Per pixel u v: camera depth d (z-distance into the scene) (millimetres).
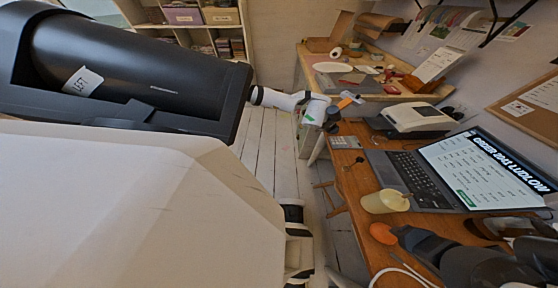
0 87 84
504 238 372
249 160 1458
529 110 497
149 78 105
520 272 114
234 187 56
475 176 460
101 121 86
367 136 741
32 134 50
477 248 159
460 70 701
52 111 91
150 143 51
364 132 763
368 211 478
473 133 490
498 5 584
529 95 499
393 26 992
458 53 619
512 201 389
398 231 248
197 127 114
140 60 102
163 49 109
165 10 1195
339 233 1003
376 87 735
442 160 546
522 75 523
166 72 106
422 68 760
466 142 500
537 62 494
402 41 1033
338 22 1297
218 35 1547
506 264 123
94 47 95
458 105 694
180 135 73
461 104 688
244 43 1535
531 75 505
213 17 1230
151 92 110
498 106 569
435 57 708
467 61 676
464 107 672
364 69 1014
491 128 597
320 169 1377
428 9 771
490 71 602
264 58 1803
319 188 1240
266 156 1493
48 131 57
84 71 96
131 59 100
